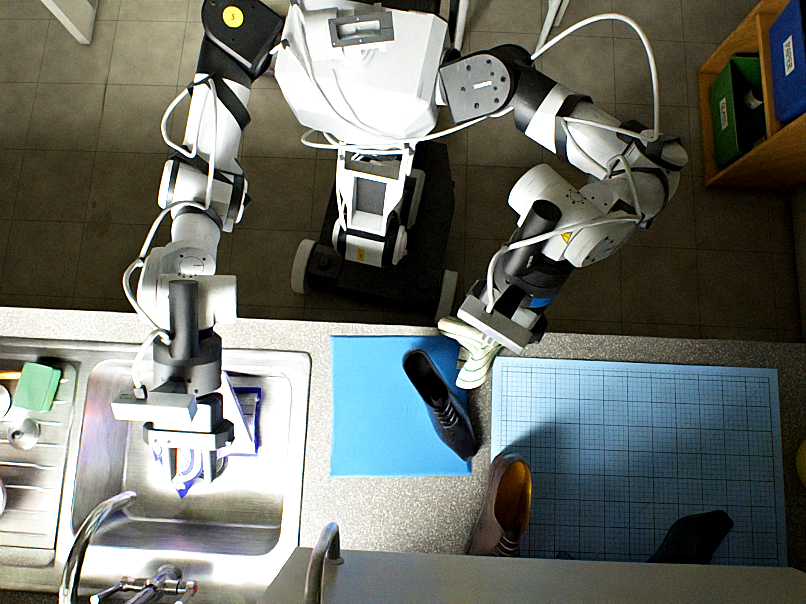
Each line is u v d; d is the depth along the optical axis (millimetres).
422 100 837
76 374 1115
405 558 521
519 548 1047
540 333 745
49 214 2126
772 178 2008
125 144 2173
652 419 1087
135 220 2119
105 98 2209
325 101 851
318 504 1066
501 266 692
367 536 1056
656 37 2239
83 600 1038
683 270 2070
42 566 1048
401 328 1124
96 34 2260
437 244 1918
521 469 1038
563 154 834
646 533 1050
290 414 1094
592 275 2069
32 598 1039
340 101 854
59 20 2097
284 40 820
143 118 2192
